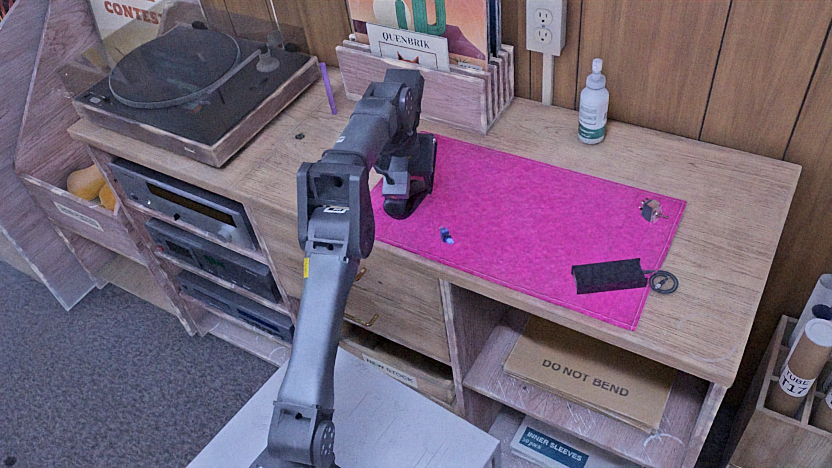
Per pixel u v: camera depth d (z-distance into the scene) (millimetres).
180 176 1425
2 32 1852
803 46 1088
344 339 1740
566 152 1322
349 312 1487
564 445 1700
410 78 1099
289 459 827
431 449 934
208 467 952
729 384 968
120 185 1724
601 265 1087
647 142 1317
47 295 2386
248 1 1705
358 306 1444
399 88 1007
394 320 1402
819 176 1229
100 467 1906
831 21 1043
